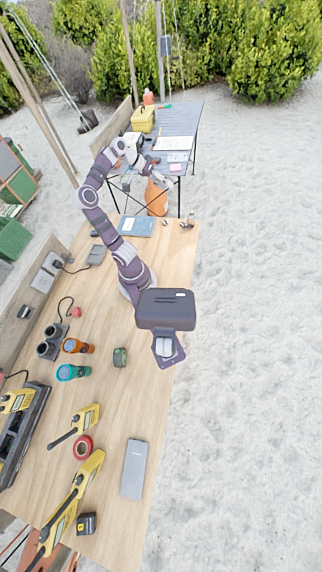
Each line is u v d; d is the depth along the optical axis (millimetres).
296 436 1008
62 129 3558
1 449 521
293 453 975
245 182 2102
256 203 1920
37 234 2111
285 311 1354
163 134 1409
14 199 2204
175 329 243
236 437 1042
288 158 2232
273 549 817
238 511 895
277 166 2179
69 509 433
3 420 595
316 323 1284
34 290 727
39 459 533
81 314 751
